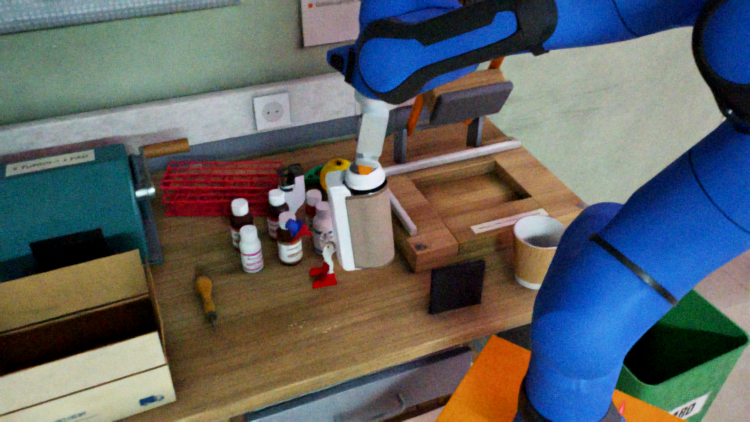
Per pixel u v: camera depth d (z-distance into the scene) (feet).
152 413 3.421
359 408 3.989
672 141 7.487
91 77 4.728
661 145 7.455
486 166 5.067
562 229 4.107
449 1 2.752
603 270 2.266
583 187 7.357
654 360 6.729
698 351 6.190
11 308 3.444
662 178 2.199
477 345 6.845
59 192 3.955
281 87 5.142
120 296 3.656
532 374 2.847
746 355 7.472
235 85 5.160
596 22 2.175
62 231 3.945
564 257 2.497
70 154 4.144
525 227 4.197
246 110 5.136
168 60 4.863
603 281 2.257
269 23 4.991
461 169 4.987
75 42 4.561
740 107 1.822
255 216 4.746
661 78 6.872
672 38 6.621
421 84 2.526
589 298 2.257
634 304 2.236
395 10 2.801
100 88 4.793
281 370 3.643
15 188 3.912
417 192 4.713
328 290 4.144
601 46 6.334
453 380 4.198
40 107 4.711
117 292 3.640
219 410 3.456
